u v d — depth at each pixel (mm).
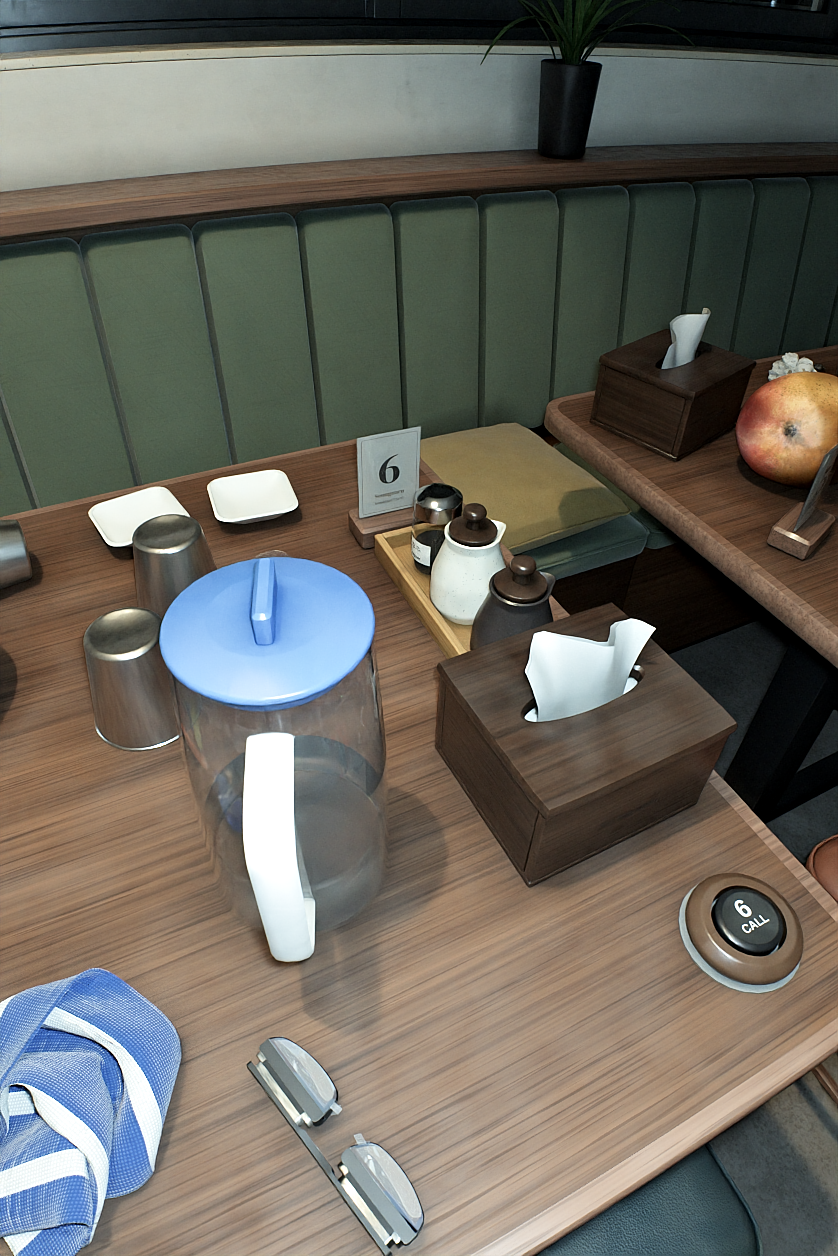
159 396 1072
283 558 358
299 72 1012
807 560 701
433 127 1139
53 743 516
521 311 1261
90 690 553
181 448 1124
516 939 424
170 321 1028
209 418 1123
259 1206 325
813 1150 954
